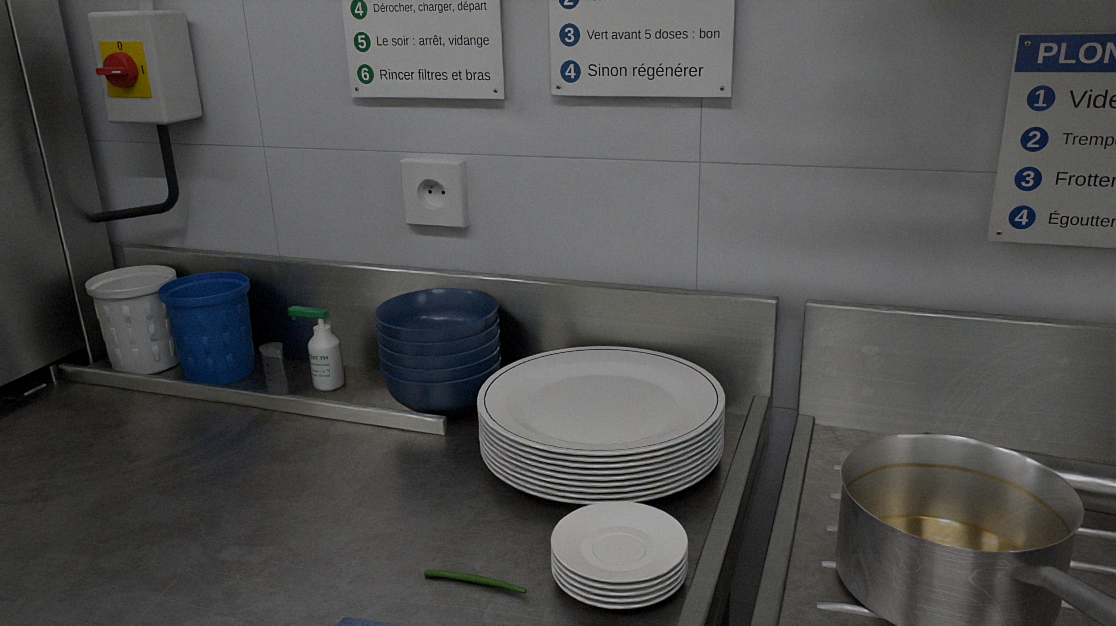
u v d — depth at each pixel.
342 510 0.926
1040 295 0.969
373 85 1.131
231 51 1.199
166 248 1.325
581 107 1.066
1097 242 0.920
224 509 0.934
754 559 1.201
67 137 1.246
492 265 1.179
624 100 1.046
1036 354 0.960
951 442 0.831
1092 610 0.588
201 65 1.222
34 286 1.217
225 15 1.183
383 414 1.089
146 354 1.256
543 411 0.989
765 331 1.052
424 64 1.098
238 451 1.051
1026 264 0.963
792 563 0.821
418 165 1.144
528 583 0.805
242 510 0.932
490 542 0.865
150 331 1.247
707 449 0.920
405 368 1.052
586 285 1.110
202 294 1.273
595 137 1.073
